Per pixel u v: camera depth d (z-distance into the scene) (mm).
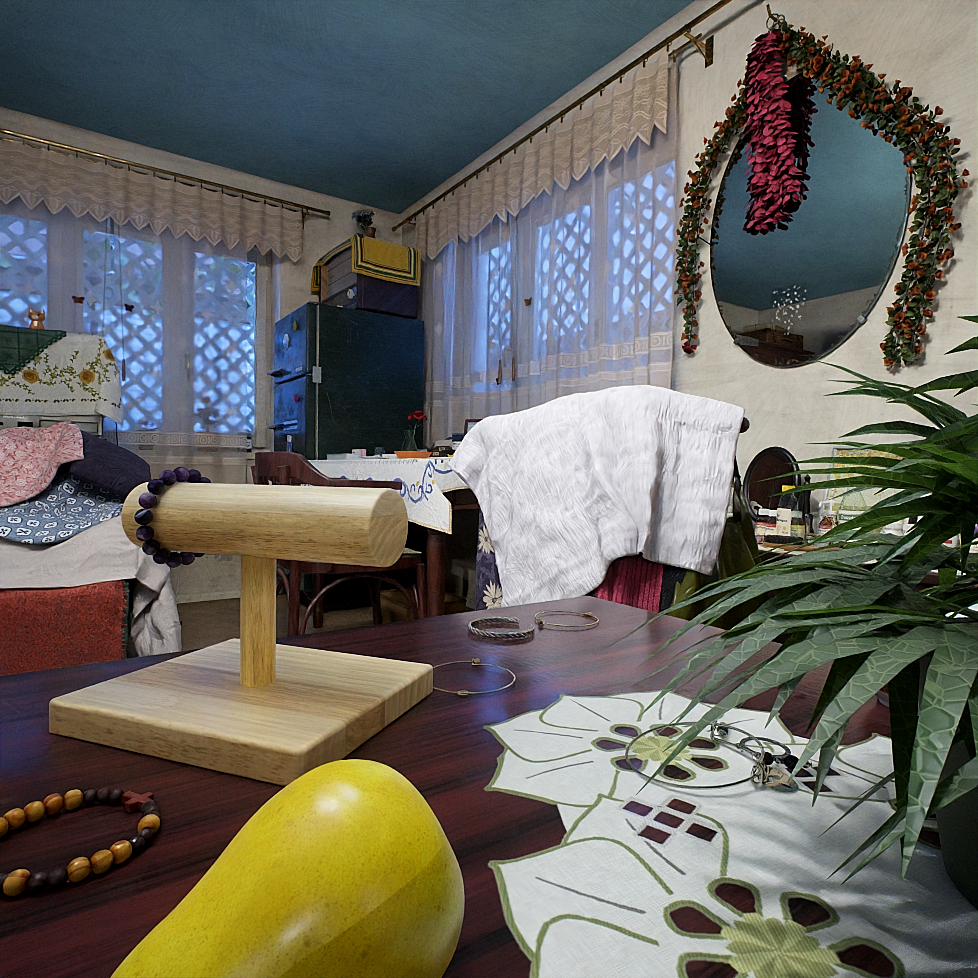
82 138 3115
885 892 228
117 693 362
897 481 225
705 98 2197
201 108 2891
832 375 1841
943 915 216
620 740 353
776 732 367
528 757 330
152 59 2547
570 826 267
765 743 352
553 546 1225
